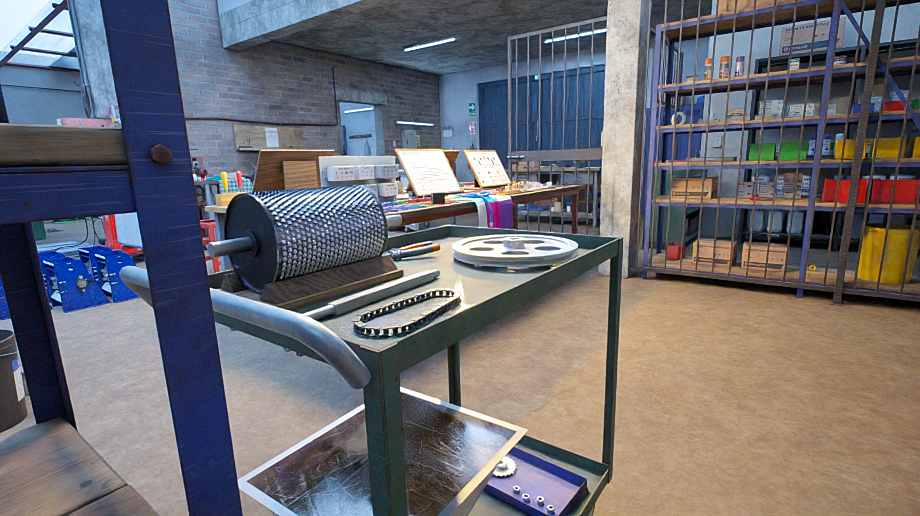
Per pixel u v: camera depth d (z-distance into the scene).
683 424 1.725
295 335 0.446
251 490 0.839
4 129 0.228
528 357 2.350
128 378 2.244
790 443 1.594
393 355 0.502
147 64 0.269
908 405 1.808
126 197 0.270
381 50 8.218
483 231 1.370
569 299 3.299
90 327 3.001
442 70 10.162
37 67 9.396
